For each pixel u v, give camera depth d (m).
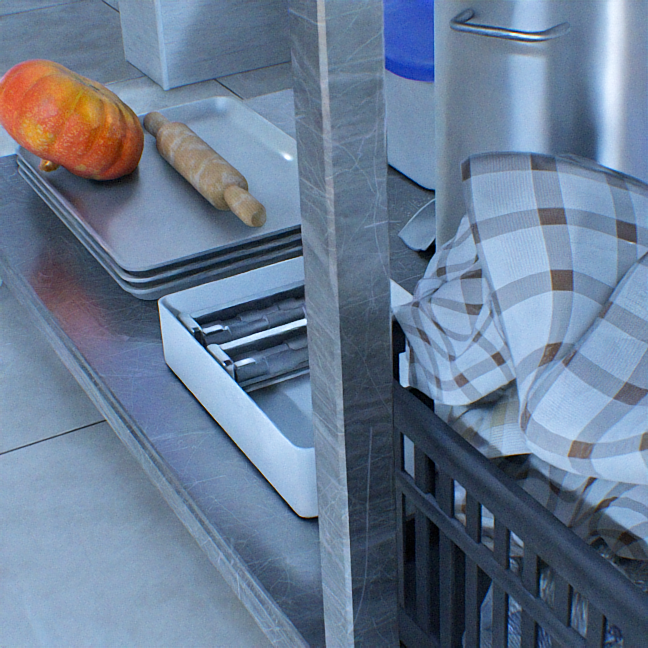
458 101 1.280
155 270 1.475
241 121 1.833
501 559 0.857
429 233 1.599
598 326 0.835
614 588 0.751
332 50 0.753
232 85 2.565
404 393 0.916
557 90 1.213
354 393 0.860
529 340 0.829
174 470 1.235
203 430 1.287
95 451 1.585
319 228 0.814
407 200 1.687
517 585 0.845
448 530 0.905
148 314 1.477
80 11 2.992
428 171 1.691
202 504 1.191
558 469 0.933
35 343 1.798
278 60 2.645
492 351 0.858
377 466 0.895
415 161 1.703
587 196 0.879
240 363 1.280
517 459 0.976
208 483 1.216
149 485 1.524
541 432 0.792
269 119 1.930
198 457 1.250
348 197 0.798
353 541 0.912
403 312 0.911
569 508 0.925
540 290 0.834
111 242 1.559
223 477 1.223
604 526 0.930
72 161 1.624
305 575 1.106
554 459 0.789
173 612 1.347
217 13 2.546
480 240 0.867
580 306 0.834
